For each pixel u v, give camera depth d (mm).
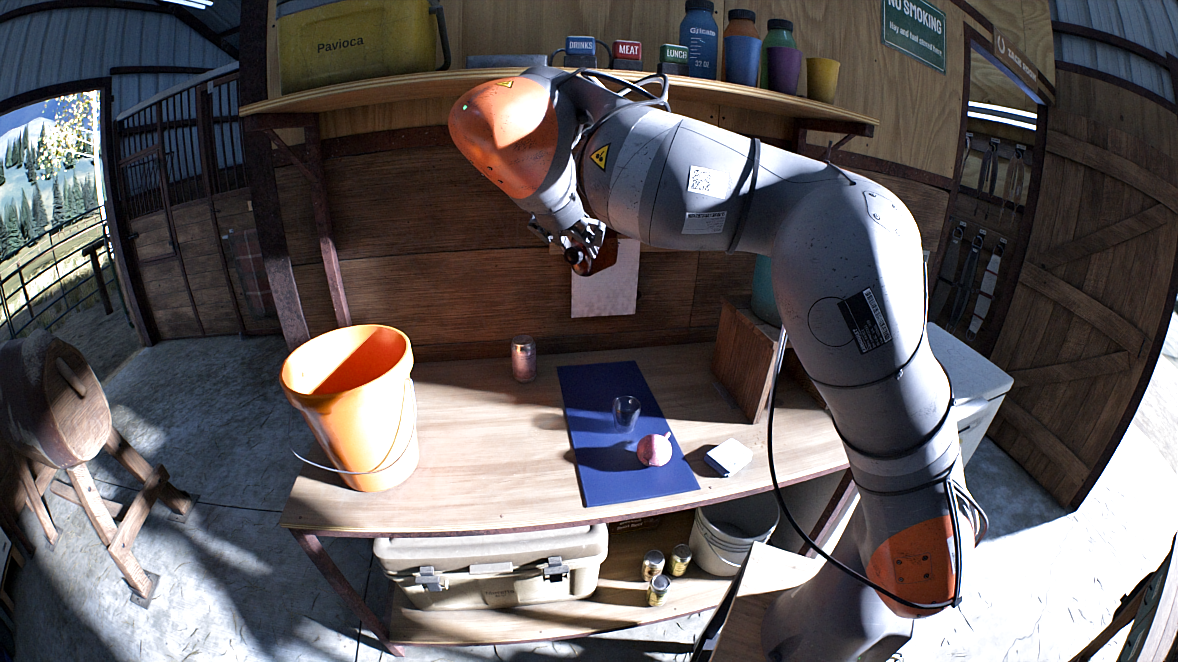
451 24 795
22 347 465
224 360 2502
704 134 332
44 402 507
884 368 249
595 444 893
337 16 528
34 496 562
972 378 1011
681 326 1298
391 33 568
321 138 852
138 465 1033
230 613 935
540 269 1128
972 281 2044
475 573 872
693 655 955
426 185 969
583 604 1100
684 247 383
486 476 799
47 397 522
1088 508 1040
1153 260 573
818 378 295
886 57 968
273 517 1403
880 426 299
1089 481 1029
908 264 237
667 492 768
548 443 896
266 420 1973
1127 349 801
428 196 983
